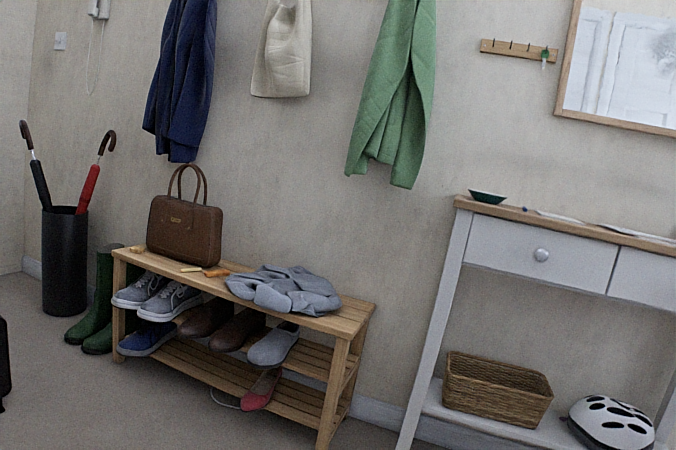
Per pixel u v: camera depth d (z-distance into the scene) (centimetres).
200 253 129.2
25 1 165.1
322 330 105.1
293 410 120.1
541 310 111.2
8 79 167.6
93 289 174.7
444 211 117.9
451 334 121.4
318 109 127.4
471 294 117.9
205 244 128.7
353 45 120.9
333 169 128.1
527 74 104.9
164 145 138.4
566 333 109.3
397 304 126.2
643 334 101.6
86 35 160.3
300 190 132.9
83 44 161.4
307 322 106.4
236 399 132.9
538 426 101.3
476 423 100.8
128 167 158.7
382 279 127.0
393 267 125.3
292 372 141.8
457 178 115.5
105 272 152.7
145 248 138.9
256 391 124.4
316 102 127.4
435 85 114.2
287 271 125.7
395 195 122.4
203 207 129.7
